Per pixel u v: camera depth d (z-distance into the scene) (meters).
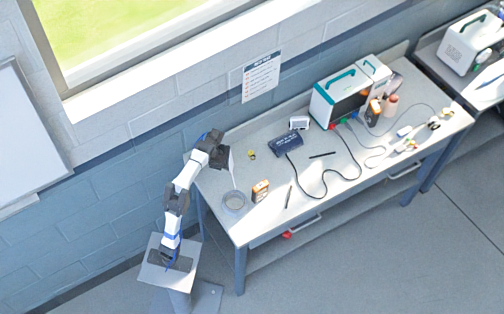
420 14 2.364
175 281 2.265
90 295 3.122
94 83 1.928
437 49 2.521
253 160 2.399
